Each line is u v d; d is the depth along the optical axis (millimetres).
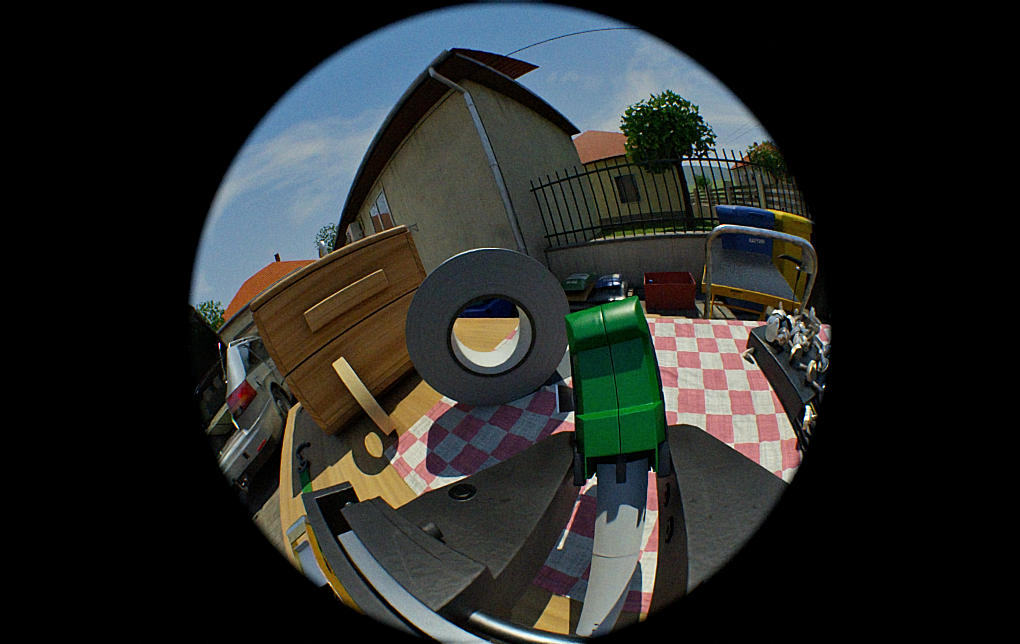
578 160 4036
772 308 777
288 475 143
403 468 170
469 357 222
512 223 2052
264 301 136
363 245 256
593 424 53
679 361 180
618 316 60
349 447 209
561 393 86
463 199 2316
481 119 1553
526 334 217
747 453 59
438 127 1829
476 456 171
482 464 162
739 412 91
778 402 61
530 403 215
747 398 94
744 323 159
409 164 2435
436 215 2716
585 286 1871
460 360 197
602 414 54
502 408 221
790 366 56
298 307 182
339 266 229
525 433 182
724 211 825
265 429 788
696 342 189
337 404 225
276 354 153
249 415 659
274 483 633
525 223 2206
